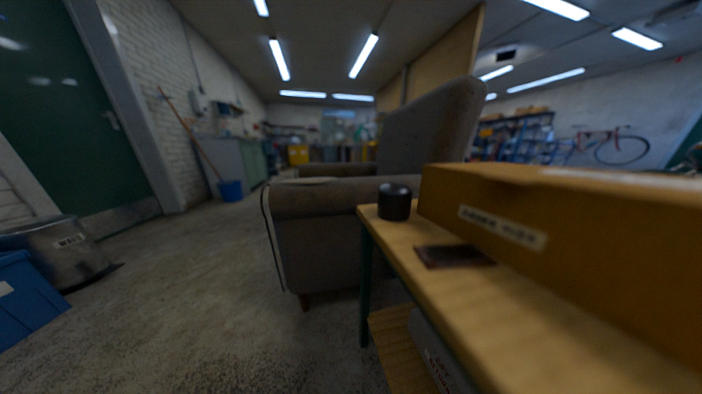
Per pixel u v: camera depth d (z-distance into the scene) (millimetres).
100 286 764
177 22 1867
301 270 506
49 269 672
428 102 542
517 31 2288
